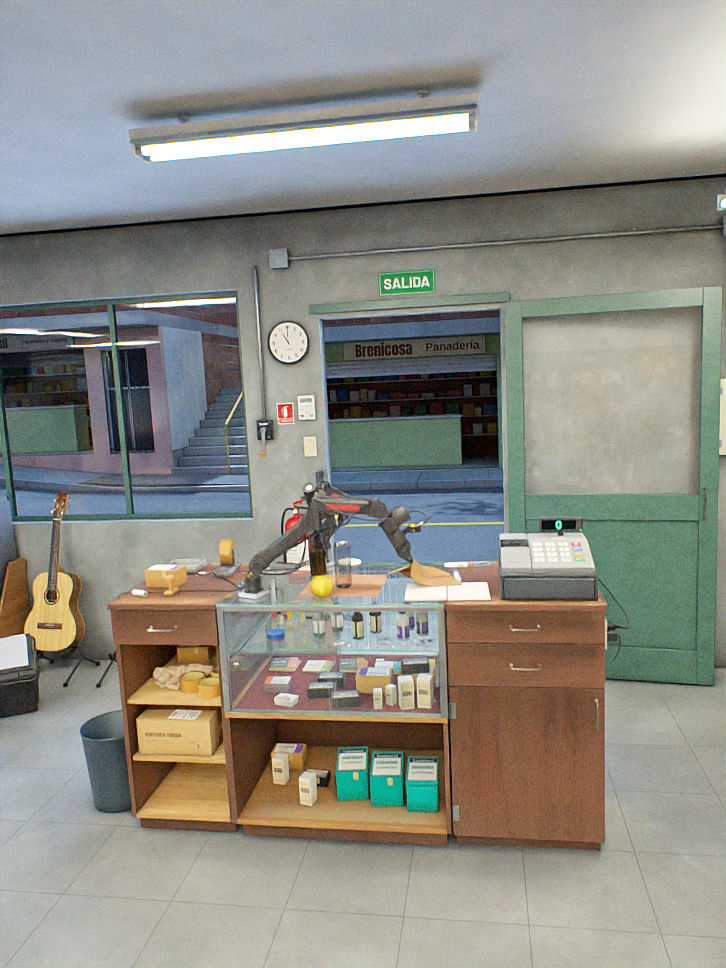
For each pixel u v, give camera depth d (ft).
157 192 11.920
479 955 7.284
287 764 10.043
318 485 10.242
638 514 12.979
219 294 14.444
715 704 12.414
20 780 11.007
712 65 7.881
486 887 8.245
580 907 7.871
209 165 10.599
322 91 8.093
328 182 11.799
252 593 8.995
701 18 6.798
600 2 6.414
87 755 9.964
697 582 12.913
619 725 11.840
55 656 15.957
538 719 8.453
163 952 7.514
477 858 8.747
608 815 9.469
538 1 6.347
